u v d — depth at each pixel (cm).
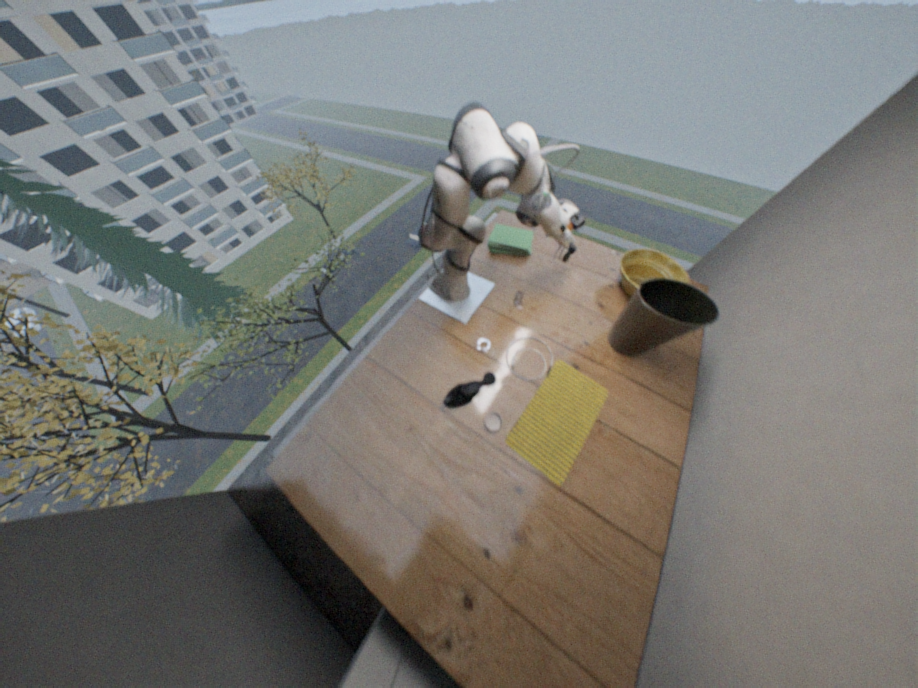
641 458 74.0
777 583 44.4
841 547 39.3
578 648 53.4
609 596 57.9
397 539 66.5
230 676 76.2
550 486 71.7
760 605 45.0
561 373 89.8
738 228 120.1
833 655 34.3
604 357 92.7
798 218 85.4
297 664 91.6
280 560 130.7
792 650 38.2
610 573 60.2
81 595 69.8
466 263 91.7
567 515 67.6
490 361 94.2
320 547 133.6
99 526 88.2
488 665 52.7
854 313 54.9
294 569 128.5
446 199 56.3
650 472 71.8
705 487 69.6
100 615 68.9
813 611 38.5
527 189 60.9
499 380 90.1
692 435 84.6
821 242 72.1
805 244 77.4
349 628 115.4
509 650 53.9
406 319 106.1
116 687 59.6
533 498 70.3
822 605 37.9
